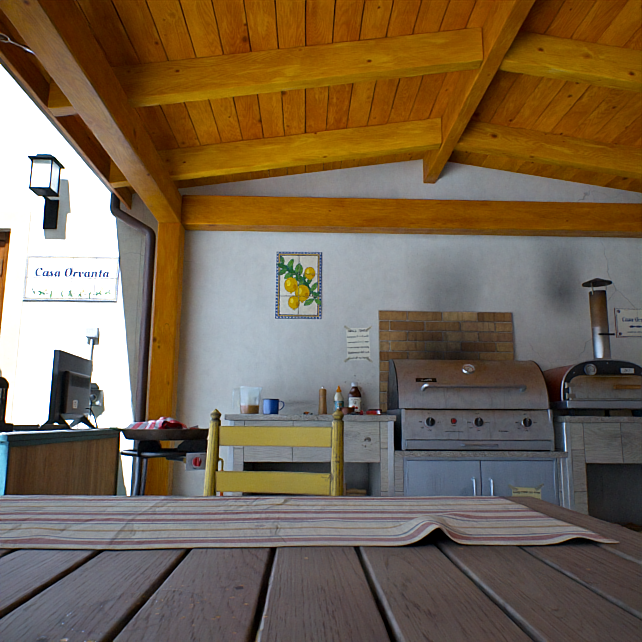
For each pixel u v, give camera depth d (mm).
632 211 3766
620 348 3836
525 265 3909
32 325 3730
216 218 3662
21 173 3897
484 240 3929
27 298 3749
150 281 3628
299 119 3252
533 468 3019
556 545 590
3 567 488
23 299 3747
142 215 3877
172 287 3579
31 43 1907
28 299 3748
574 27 2598
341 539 601
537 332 3835
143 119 3024
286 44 2591
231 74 2583
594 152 3459
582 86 2996
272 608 386
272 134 3376
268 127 3290
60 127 2792
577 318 3860
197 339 3751
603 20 2531
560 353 3817
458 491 2986
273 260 3856
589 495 3553
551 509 825
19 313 3735
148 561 513
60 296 3758
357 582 449
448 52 2638
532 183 4011
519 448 3052
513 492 2995
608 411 3651
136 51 2493
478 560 523
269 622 359
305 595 415
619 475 3579
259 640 331
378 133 3432
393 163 4001
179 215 3621
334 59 2613
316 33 2546
